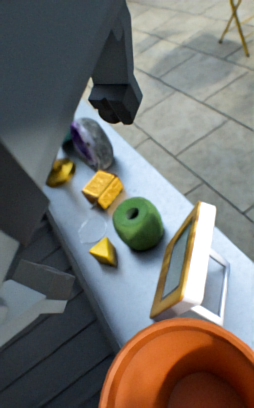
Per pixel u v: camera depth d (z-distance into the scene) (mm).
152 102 2260
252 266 396
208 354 289
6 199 59
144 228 425
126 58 109
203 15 2851
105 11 79
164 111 2131
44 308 98
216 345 261
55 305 103
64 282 106
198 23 2783
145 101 2304
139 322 406
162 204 518
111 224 533
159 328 261
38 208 71
